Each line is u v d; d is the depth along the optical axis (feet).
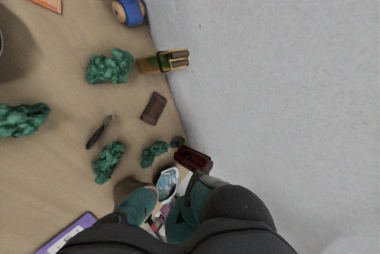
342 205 0.908
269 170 1.178
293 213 1.323
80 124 0.850
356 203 0.835
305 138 0.802
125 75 0.847
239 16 0.657
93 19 0.789
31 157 0.716
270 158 1.085
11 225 0.713
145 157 1.211
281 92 0.737
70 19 0.716
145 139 1.264
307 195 1.061
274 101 0.791
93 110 0.888
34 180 0.744
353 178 0.758
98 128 0.907
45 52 0.674
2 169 0.649
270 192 1.366
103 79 0.778
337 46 0.511
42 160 0.751
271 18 0.585
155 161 1.427
